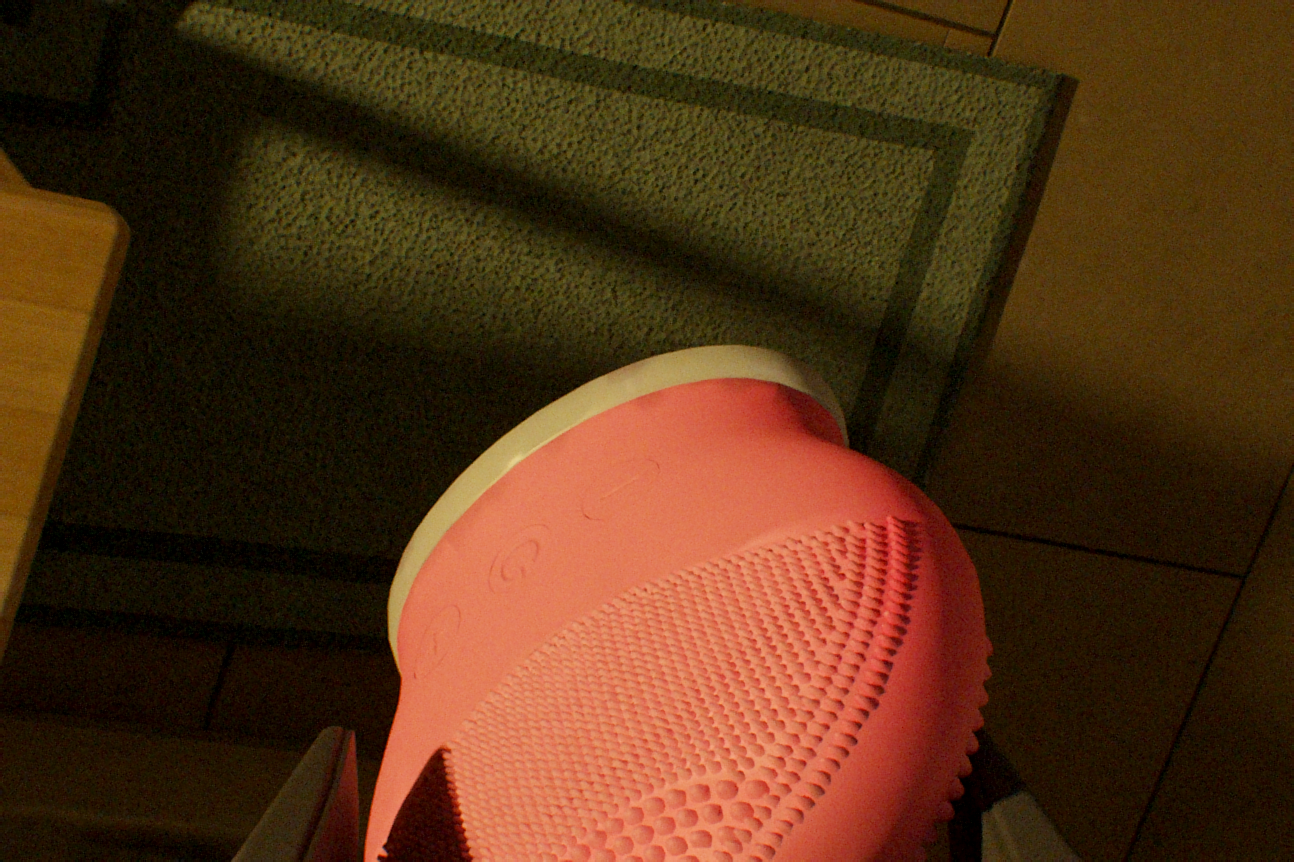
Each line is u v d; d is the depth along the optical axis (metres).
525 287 1.269
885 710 0.213
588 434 0.264
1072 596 1.475
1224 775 1.568
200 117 1.177
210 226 1.198
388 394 1.262
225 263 1.207
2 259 0.371
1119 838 1.554
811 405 0.266
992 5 1.317
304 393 1.245
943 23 1.312
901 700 0.213
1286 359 1.470
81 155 1.163
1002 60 1.323
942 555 0.227
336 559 1.284
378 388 1.259
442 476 1.289
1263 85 1.396
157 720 1.286
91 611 1.243
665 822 0.211
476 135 1.231
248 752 1.295
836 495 0.233
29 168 1.157
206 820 1.192
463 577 0.263
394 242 1.235
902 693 0.214
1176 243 1.413
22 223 0.370
